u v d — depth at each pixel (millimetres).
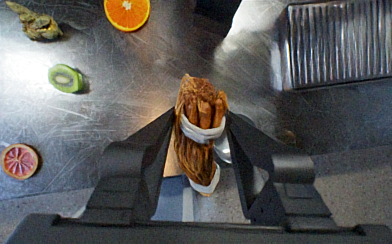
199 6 222
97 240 51
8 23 244
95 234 53
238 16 257
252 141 90
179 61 257
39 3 244
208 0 206
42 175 259
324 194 1239
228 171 1198
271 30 260
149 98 259
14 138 254
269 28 260
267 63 263
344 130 275
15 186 258
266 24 259
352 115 274
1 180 257
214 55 259
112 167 66
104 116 258
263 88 265
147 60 255
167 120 110
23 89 250
